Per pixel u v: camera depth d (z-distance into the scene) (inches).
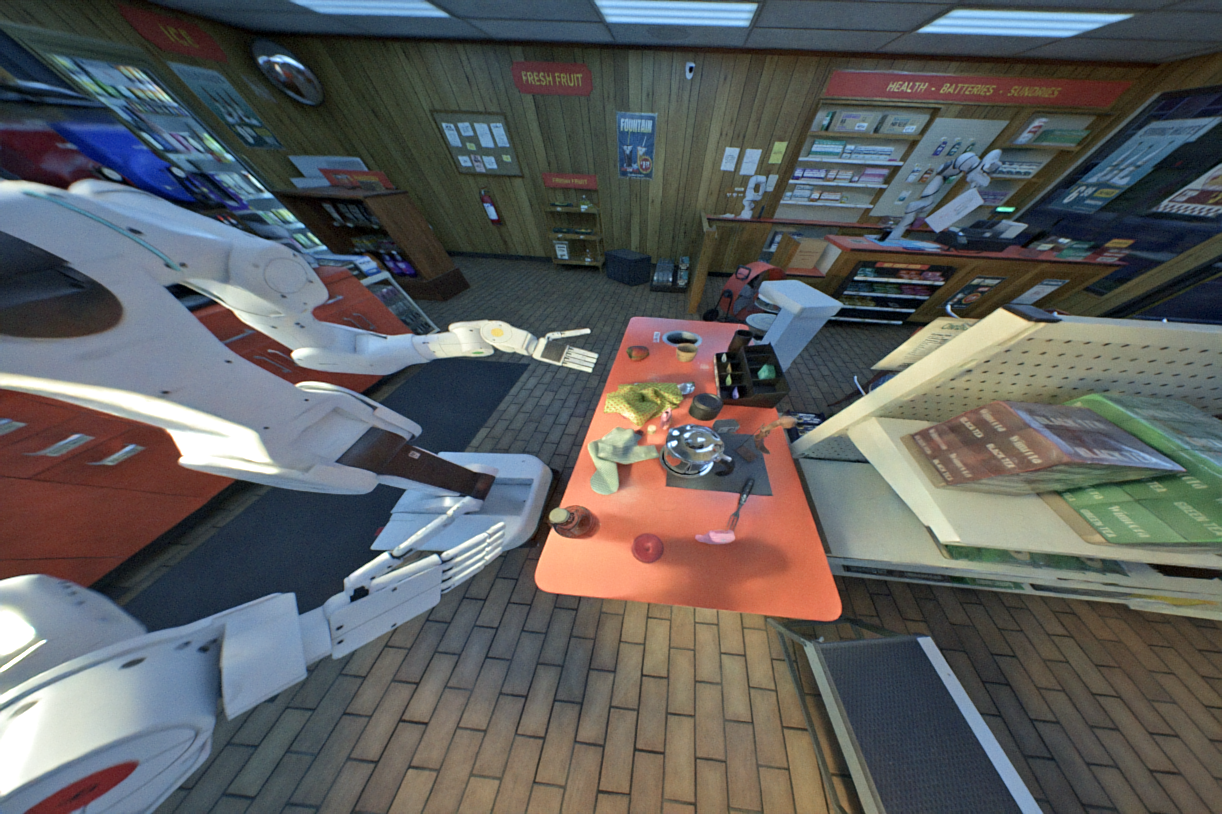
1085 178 102.77
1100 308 93.17
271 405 14.79
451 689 34.97
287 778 29.67
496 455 46.41
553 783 30.05
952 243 90.53
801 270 104.74
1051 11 62.33
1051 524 14.86
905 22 71.42
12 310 8.15
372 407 21.78
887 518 25.51
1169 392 16.02
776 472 26.02
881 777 22.90
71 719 5.66
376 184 92.78
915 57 90.92
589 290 138.25
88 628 9.60
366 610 9.40
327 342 20.61
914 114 102.40
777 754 32.08
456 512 11.36
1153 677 38.24
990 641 40.52
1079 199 103.54
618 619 40.85
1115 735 34.12
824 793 30.21
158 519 43.43
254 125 101.49
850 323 120.51
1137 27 68.27
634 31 84.20
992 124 102.74
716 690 35.76
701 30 81.41
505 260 170.34
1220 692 37.35
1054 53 85.21
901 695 26.51
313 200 96.18
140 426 41.00
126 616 11.02
